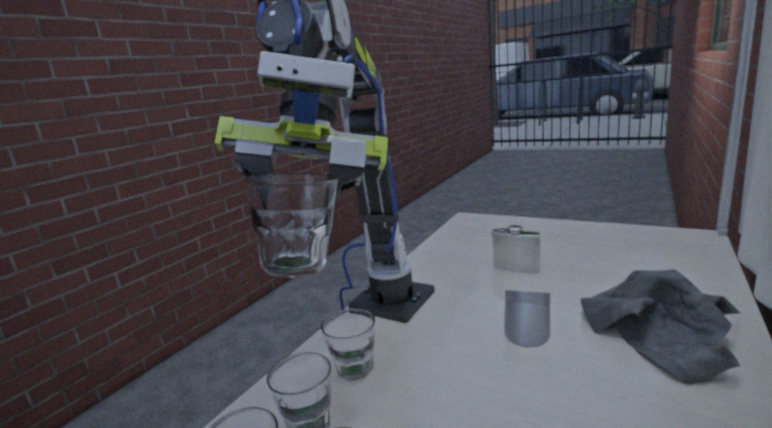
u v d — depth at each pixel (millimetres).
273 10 435
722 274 879
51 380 1654
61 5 1607
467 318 831
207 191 2221
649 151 5229
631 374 635
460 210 3818
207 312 2264
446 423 586
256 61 2446
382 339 795
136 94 1873
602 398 596
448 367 698
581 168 4788
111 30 1767
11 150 1505
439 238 1253
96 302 1782
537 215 3470
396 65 3820
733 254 956
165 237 2034
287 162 2716
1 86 1469
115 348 1860
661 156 4918
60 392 1684
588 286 895
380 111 705
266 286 2624
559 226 1238
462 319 830
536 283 932
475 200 4059
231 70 2302
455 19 4915
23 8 1507
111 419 1708
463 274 1014
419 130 4290
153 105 1943
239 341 2164
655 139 5277
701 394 582
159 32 1944
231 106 2318
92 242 1756
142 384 1906
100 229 1780
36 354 1607
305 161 2862
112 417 1719
